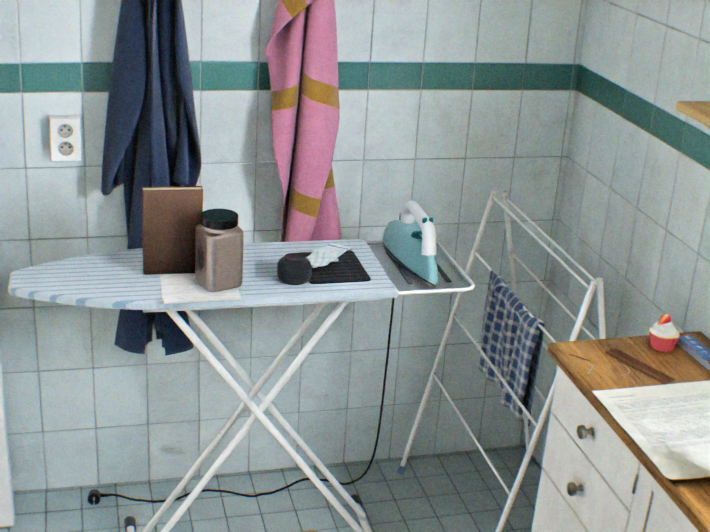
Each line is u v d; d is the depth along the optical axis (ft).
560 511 7.932
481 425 11.344
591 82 9.755
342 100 9.529
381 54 9.450
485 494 10.710
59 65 8.785
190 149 9.168
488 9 9.534
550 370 10.900
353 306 10.387
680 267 8.414
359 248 9.018
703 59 7.953
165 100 8.744
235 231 7.933
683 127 8.279
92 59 8.834
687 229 8.290
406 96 9.667
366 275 8.484
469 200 10.244
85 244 9.452
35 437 10.074
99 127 9.074
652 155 8.761
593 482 7.388
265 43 9.151
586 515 7.508
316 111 8.952
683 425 6.818
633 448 6.622
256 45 9.138
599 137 9.657
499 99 9.908
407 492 10.669
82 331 9.771
